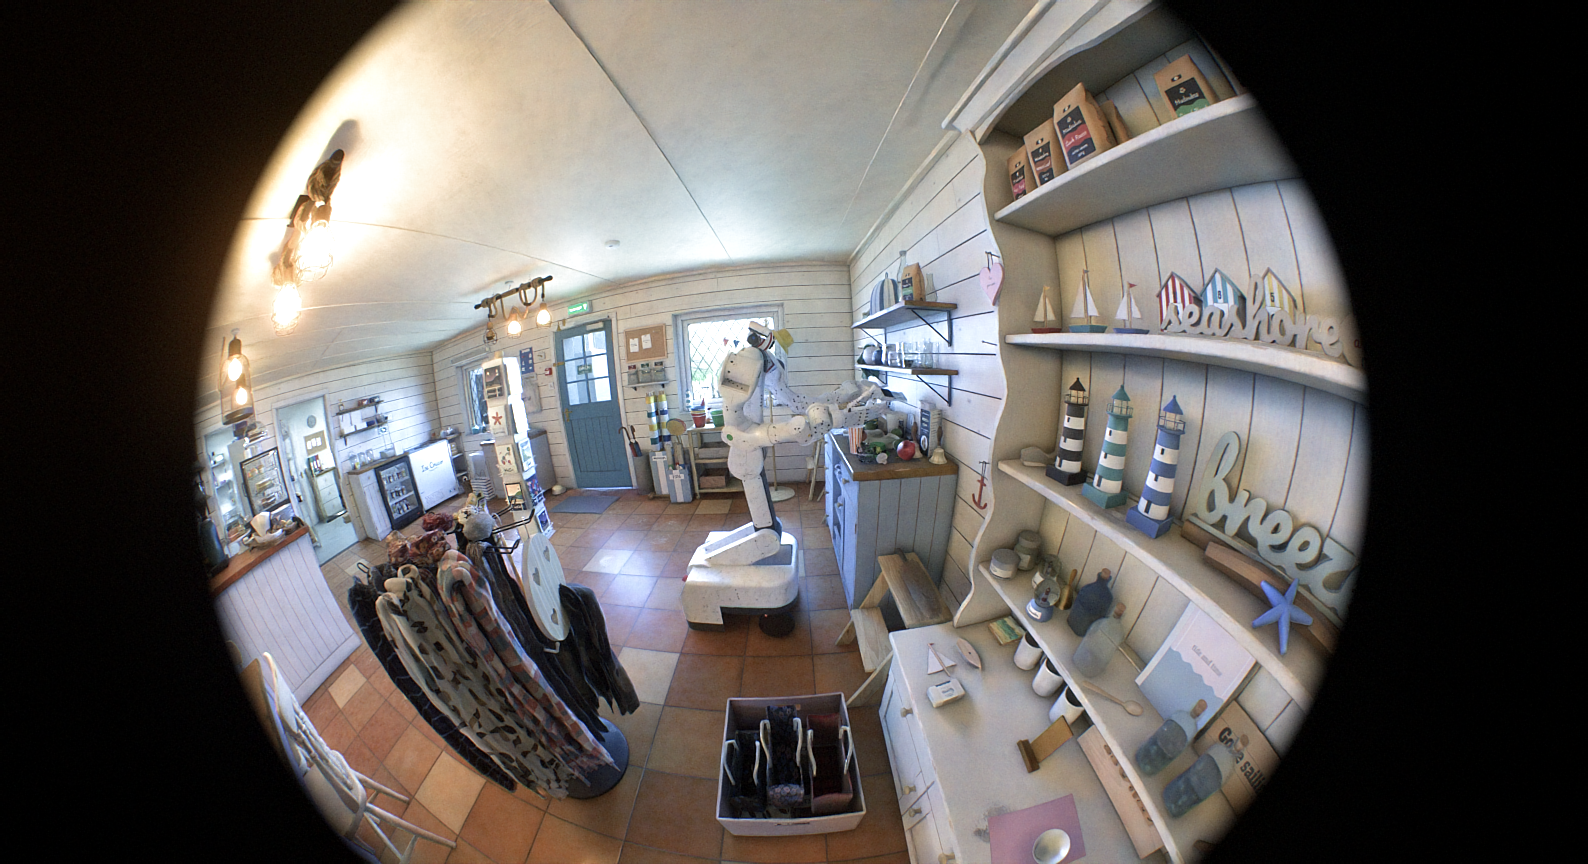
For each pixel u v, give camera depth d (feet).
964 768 1.373
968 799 1.122
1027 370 2.117
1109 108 0.525
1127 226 1.029
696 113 2.430
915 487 4.345
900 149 3.259
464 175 1.901
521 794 1.686
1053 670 1.834
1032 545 2.238
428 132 0.878
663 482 11.410
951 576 4.440
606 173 3.310
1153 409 1.201
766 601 4.826
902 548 4.605
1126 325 1.322
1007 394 2.175
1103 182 0.832
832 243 8.027
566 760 1.750
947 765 1.440
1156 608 1.029
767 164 3.857
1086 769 0.902
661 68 1.570
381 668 2.203
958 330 3.945
